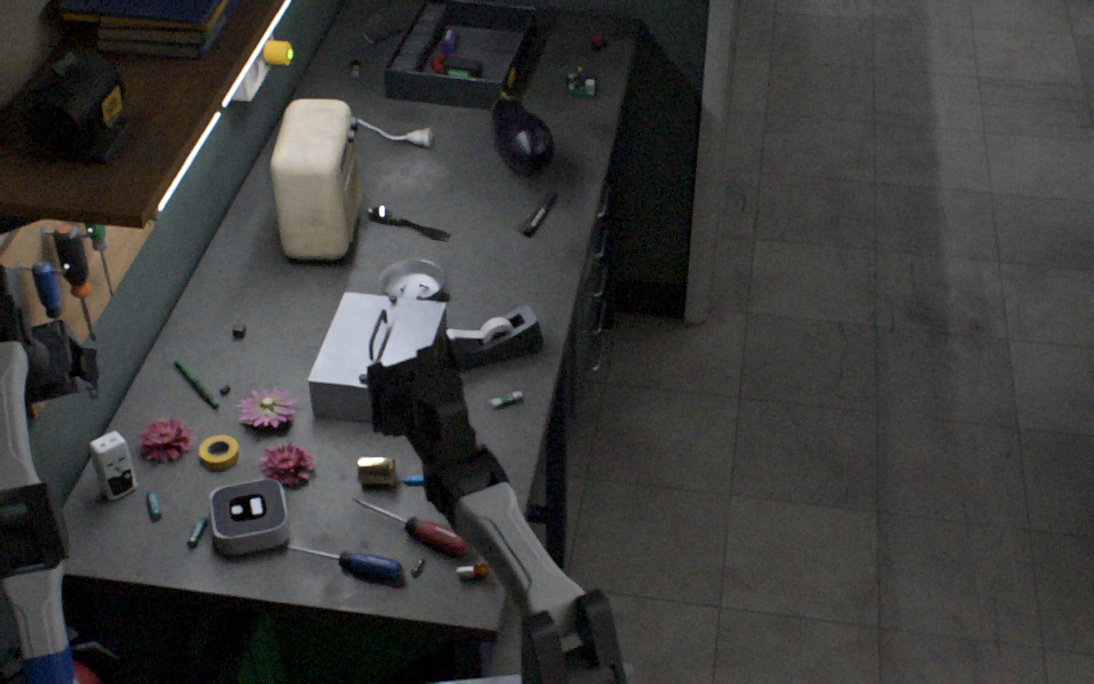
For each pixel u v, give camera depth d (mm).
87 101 1761
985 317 3852
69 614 2269
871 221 4175
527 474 2243
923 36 4973
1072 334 3799
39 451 2110
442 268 2630
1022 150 4446
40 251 2021
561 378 2850
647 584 3177
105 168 1802
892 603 3135
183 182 2543
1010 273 3992
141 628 2569
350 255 2660
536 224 2716
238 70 1998
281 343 2477
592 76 3122
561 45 3230
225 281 2604
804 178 4339
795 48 4916
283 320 2522
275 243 2688
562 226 2724
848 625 3091
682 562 3224
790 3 5153
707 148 3492
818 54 4885
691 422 3558
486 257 2654
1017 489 3385
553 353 2454
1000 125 4552
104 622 2218
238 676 2566
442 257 2654
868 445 3495
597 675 1500
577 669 1498
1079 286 3948
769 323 3837
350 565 2087
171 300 2546
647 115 3477
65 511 2189
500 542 1553
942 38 4962
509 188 2817
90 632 2233
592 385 3659
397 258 2653
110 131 1843
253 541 2111
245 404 2318
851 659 3025
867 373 3688
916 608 3124
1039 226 4154
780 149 4456
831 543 3263
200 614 2866
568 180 2837
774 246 4089
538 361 2439
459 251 2668
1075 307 3881
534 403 2362
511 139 2754
